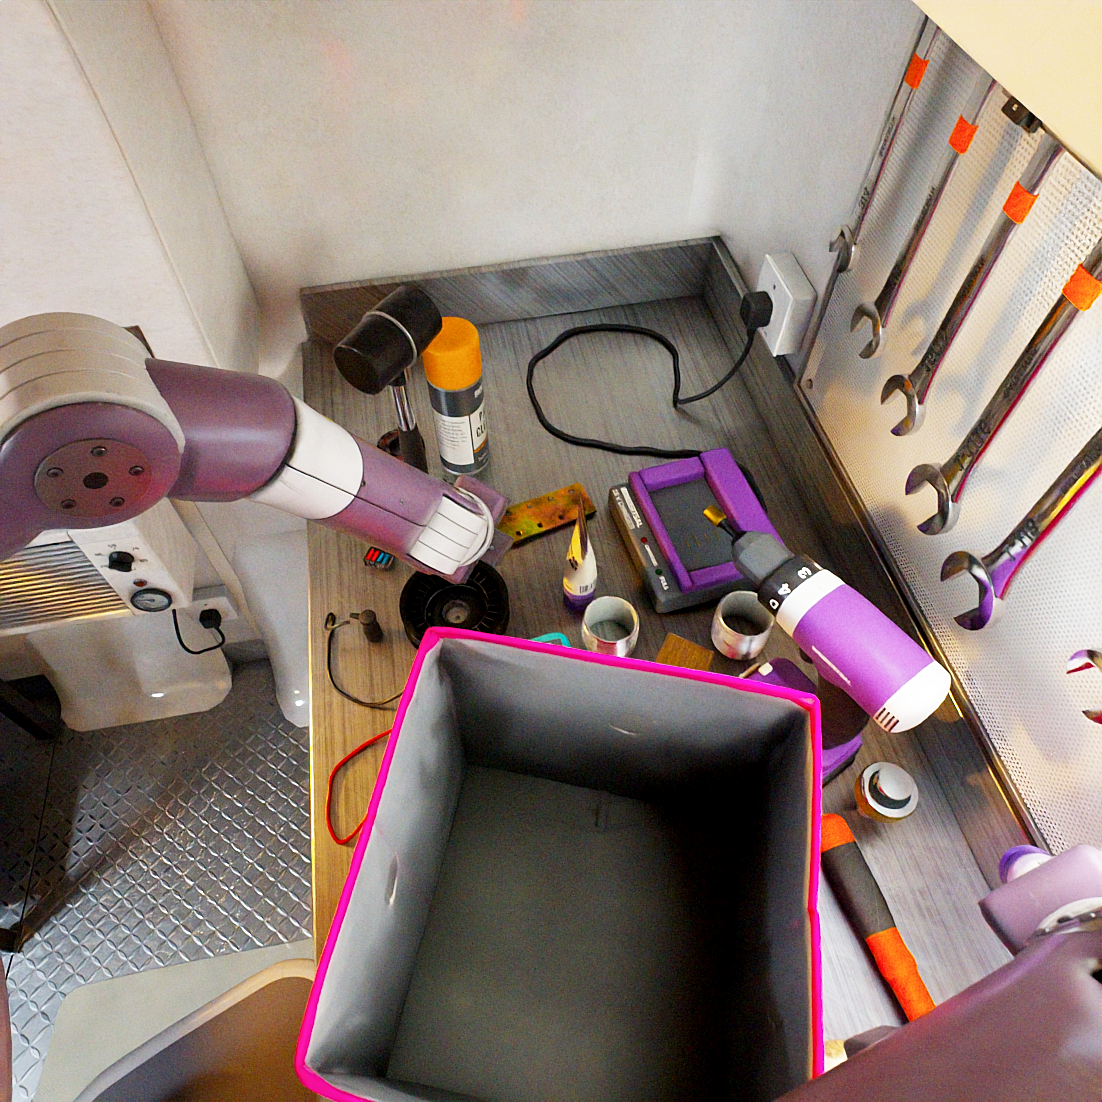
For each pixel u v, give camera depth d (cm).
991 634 66.3
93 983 148.8
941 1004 19.2
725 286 112.2
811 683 76.7
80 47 61.0
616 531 96.2
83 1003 147.1
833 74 79.9
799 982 46.7
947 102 61.6
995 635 65.8
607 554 94.2
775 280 92.6
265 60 87.1
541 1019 66.0
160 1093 118.6
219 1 82.1
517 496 99.6
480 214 106.4
